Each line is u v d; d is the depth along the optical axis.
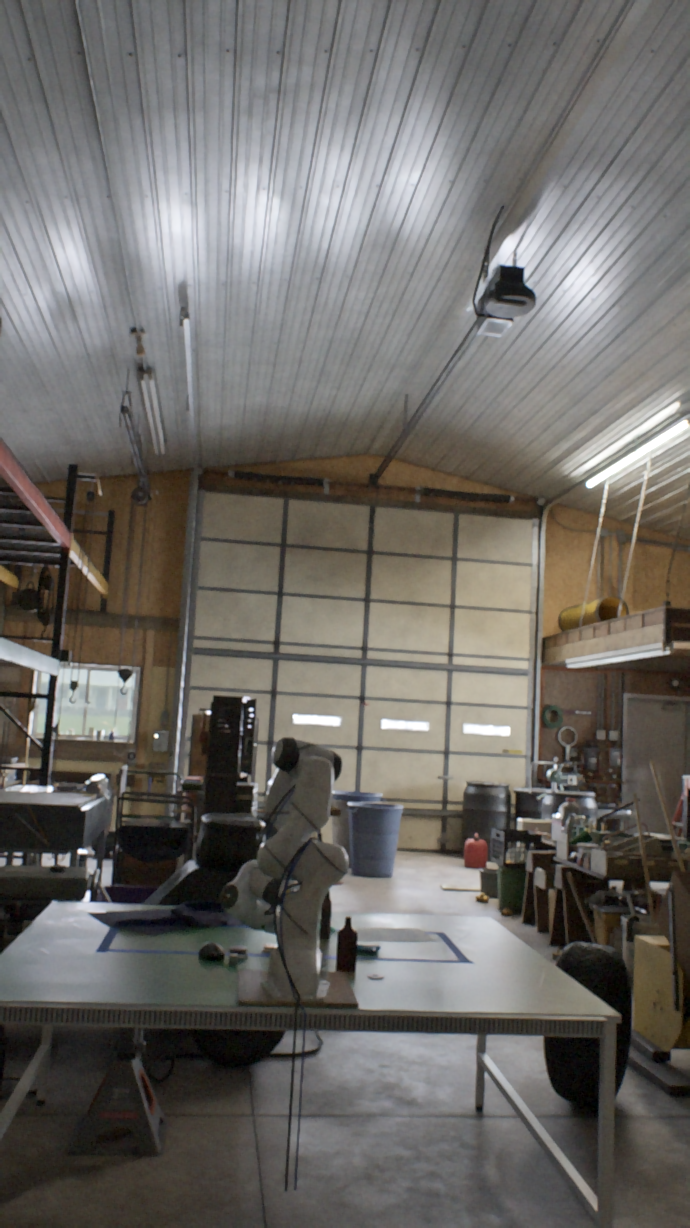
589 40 4.793
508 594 12.181
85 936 3.091
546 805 10.138
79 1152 3.136
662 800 6.373
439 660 11.962
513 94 5.154
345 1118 3.541
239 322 7.674
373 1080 3.941
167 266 6.593
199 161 5.409
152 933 3.179
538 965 3.037
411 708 11.842
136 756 11.367
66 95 4.715
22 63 4.450
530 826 8.752
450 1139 3.408
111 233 6.067
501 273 6.682
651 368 8.174
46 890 4.136
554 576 12.352
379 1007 2.478
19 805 5.181
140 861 7.072
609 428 9.684
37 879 4.136
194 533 11.740
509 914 7.746
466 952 3.164
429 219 6.395
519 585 12.215
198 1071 3.934
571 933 6.461
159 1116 3.366
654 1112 3.765
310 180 5.711
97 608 11.528
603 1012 2.547
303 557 11.881
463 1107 3.708
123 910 3.540
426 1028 2.440
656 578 12.539
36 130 4.957
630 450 9.790
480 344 8.515
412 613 11.984
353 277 7.079
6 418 9.184
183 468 11.754
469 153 5.634
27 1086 3.147
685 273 6.676
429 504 12.241
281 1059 4.129
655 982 4.376
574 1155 3.332
